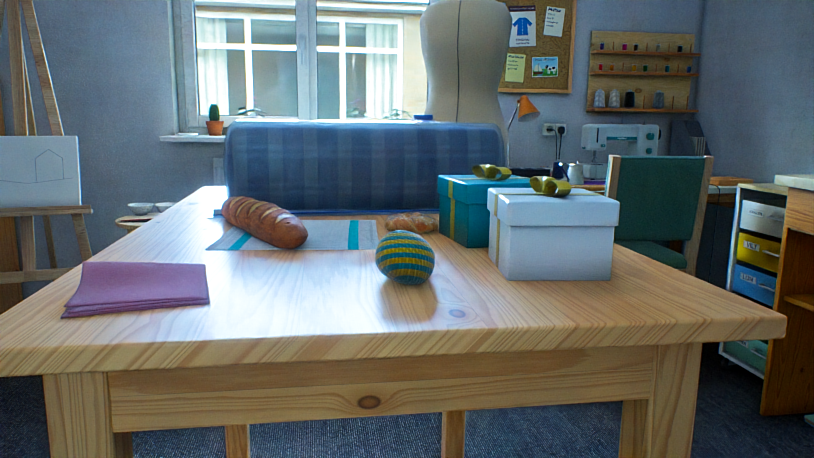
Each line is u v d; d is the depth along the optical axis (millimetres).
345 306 628
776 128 2834
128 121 3000
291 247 875
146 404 591
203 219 1138
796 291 2087
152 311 604
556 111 3325
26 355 507
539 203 714
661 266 817
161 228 1043
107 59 2934
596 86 3317
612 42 3285
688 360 676
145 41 2945
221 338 534
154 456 1858
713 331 604
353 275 751
